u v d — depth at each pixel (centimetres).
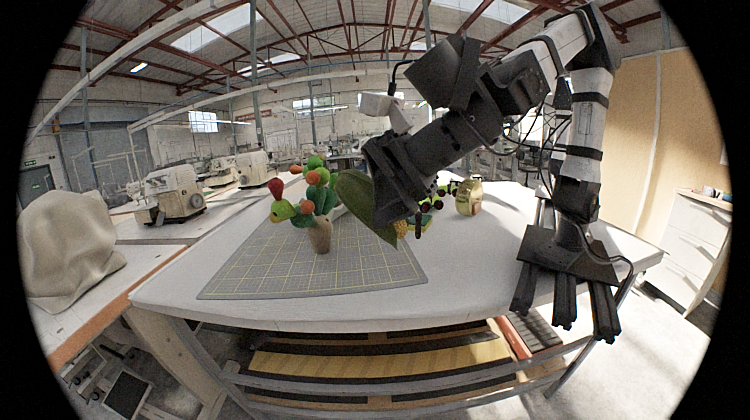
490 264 38.8
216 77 697.7
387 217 28.1
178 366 47.0
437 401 53.9
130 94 403.2
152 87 486.1
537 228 44.0
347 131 1067.6
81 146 272.0
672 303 68.2
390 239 30.4
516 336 64.5
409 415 51.7
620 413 37.9
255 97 306.6
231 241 55.8
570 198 28.7
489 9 413.2
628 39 242.0
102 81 292.6
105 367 52.1
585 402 50.1
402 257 43.8
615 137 145.7
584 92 22.8
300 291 34.7
